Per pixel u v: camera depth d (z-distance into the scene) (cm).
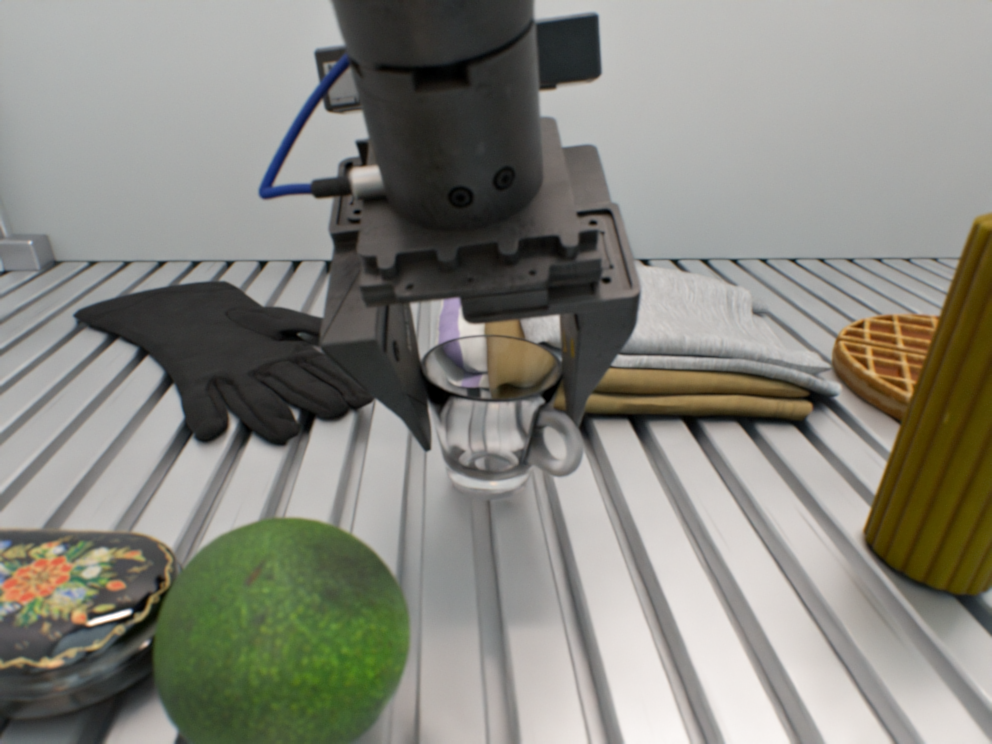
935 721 20.2
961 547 23.9
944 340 22.8
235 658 14.6
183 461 31.8
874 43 56.9
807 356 41.9
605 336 22.4
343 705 15.2
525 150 20.1
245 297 50.4
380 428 35.0
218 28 52.2
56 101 53.7
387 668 15.9
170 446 33.3
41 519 27.8
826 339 47.2
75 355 42.1
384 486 30.4
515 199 21.0
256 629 14.8
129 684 20.1
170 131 55.4
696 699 21.3
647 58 55.9
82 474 30.8
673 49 55.8
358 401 36.4
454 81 17.7
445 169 19.3
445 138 18.5
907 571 25.4
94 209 57.8
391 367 23.1
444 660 21.8
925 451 23.9
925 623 23.7
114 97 53.9
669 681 21.4
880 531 26.3
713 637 22.9
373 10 16.0
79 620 19.3
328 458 32.3
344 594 15.6
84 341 44.1
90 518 27.9
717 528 28.2
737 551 26.9
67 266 58.4
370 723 16.3
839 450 34.0
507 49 17.5
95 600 20.0
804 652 22.5
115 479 30.4
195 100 54.5
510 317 21.4
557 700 20.6
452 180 19.6
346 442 33.7
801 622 23.6
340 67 22.2
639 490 30.5
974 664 22.2
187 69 53.4
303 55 53.6
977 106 60.2
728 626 23.4
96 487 29.8
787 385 37.5
